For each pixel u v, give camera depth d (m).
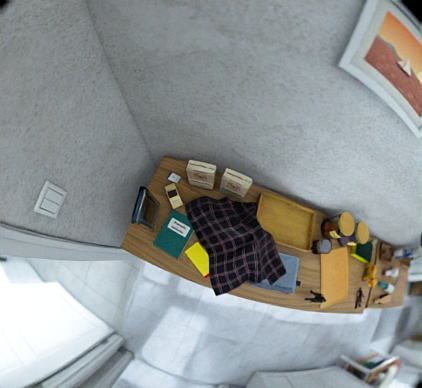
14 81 0.077
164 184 0.613
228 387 0.789
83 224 0.426
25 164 0.182
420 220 0.218
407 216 0.270
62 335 0.553
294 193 0.570
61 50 0.130
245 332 1.053
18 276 0.792
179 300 1.160
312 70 0.170
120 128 0.455
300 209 0.568
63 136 0.261
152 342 1.015
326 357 0.835
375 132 0.184
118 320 1.070
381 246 0.483
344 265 0.490
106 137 0.411
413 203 0.213
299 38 0.128
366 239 0.400
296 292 0.474
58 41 0.107
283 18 0.108
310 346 0.931
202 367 0.930
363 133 0.209
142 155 0.658
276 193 0.600
